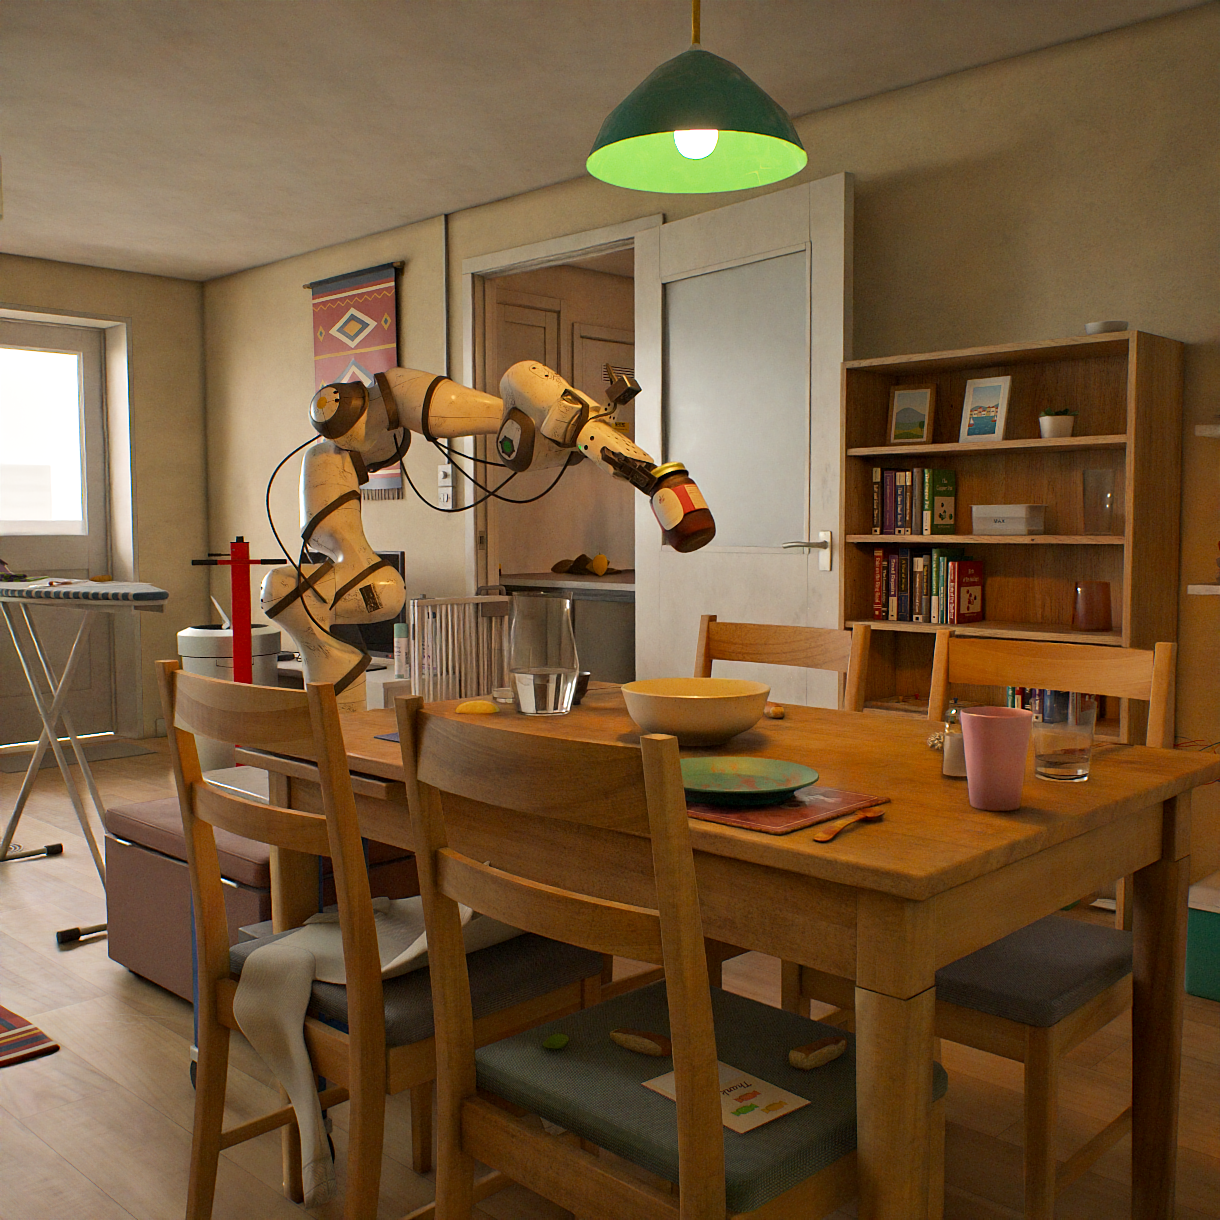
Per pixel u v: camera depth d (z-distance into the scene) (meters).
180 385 6.372
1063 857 1.453
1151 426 2.967
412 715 1.337
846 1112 1.303
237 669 4.561
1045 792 1.465
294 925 1.948
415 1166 2.082
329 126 3.929
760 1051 1.446
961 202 3.497
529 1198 1.996
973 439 3.302
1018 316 3.398
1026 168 3.361
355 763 1.728
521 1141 1.334
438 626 4.853
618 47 3.288
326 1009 1.641
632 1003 1.599
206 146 4.131
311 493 2.303
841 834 1.272
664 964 1.124
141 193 4.712
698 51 1.729
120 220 5.127
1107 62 3.199
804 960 1.269
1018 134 3.372
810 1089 1.351
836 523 3.587
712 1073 1.141
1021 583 3.396
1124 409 3.181
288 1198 1.999
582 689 2.182
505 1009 1.678
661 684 1.909
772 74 3.490
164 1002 2.823
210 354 6.414
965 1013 1.684
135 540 6.240
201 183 4.578
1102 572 3.241
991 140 3.426
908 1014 1.187
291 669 5.292
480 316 4.978
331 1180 1.566
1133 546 2.923
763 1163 1.200
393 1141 2.182
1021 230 3.380
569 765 1.149
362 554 2.271
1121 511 3.199
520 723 1.989
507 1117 1.362
